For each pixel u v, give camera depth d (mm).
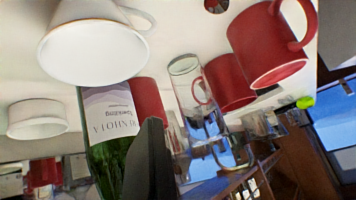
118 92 248
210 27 271
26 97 298
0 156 384
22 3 164
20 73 244
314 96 1370
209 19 255
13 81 254
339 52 968
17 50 209
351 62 1003
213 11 235
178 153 542
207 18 252
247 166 792
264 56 237
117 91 248
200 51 324
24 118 290
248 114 1152
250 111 1127
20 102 298
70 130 501
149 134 74
